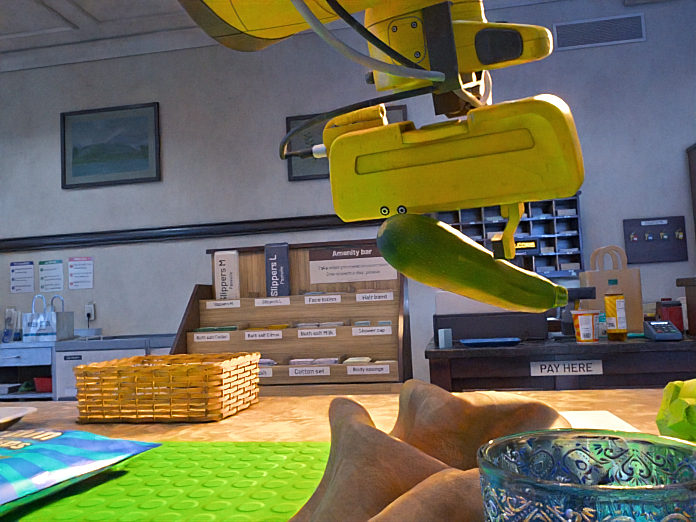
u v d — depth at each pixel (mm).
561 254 3812
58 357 3868
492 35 398
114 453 450
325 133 503
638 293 2351
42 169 4775
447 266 445
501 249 466
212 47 4579
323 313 2415
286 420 674
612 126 4034
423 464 282
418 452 286
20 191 4799
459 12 407
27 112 4829
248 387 772
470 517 229
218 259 2551
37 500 391
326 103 4394
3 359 4086
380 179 480
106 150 4672
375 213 491
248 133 4487
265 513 363
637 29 4034
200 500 394
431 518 232
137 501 398
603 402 690
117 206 4642
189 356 837
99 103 4720
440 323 2198
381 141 469
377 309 2378
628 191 3993
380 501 280
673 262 3919
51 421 740
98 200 4673
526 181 432
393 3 406
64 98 4777
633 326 2348
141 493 415
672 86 3982
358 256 2546
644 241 3938
